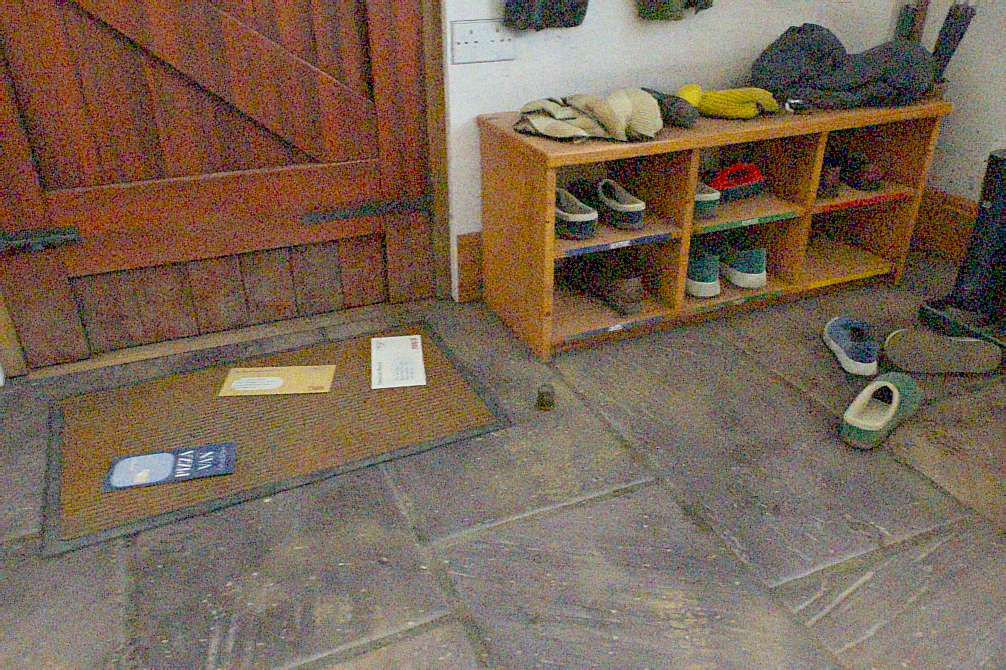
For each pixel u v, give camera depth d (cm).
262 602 115.8
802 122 173.7
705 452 147.2
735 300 190.9
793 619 113.3
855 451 147.7
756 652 108.0
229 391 163.9
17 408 160.4
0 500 135.9
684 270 180.7
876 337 186.6
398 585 118.2
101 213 163.8
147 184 164.9
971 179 215.7
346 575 120.1
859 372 169.8
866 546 125.8
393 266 195.1
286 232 180.7
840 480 140.1
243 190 173.0
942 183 223.7
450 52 175.2
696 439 150.8
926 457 146.1
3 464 144.5
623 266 190.3
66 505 133.4
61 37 150.5
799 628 111.9
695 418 157.1
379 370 171.3
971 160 214.7
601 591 117.3
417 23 172.7
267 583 119.0
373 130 178.9
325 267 190.5
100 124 159.0
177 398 162.5
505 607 114.5
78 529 128.4
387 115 178.6
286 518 131.5
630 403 161.9
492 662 106.5
